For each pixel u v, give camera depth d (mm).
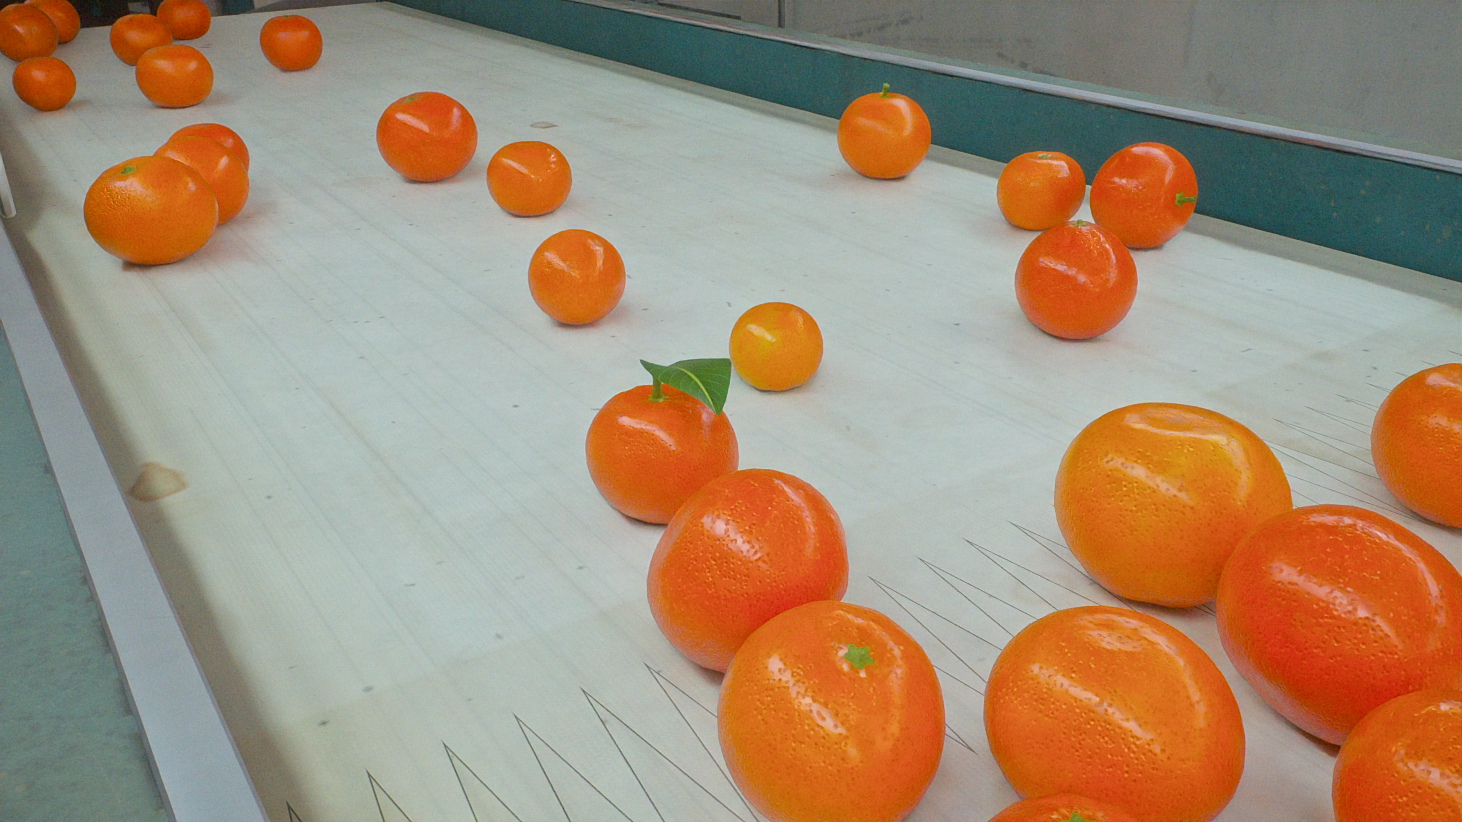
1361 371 535
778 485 338
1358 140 693
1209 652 357
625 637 371
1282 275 650
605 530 428
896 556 408
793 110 1067
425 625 379
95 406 535
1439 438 396
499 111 1095
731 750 283
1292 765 313
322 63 1360
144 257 698
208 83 1145
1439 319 588
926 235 730
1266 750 319
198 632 379
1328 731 304
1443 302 608
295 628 379
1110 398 516
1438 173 633
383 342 595
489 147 967
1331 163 680
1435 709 256
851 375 545
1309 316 596
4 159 972
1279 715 331
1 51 1400
